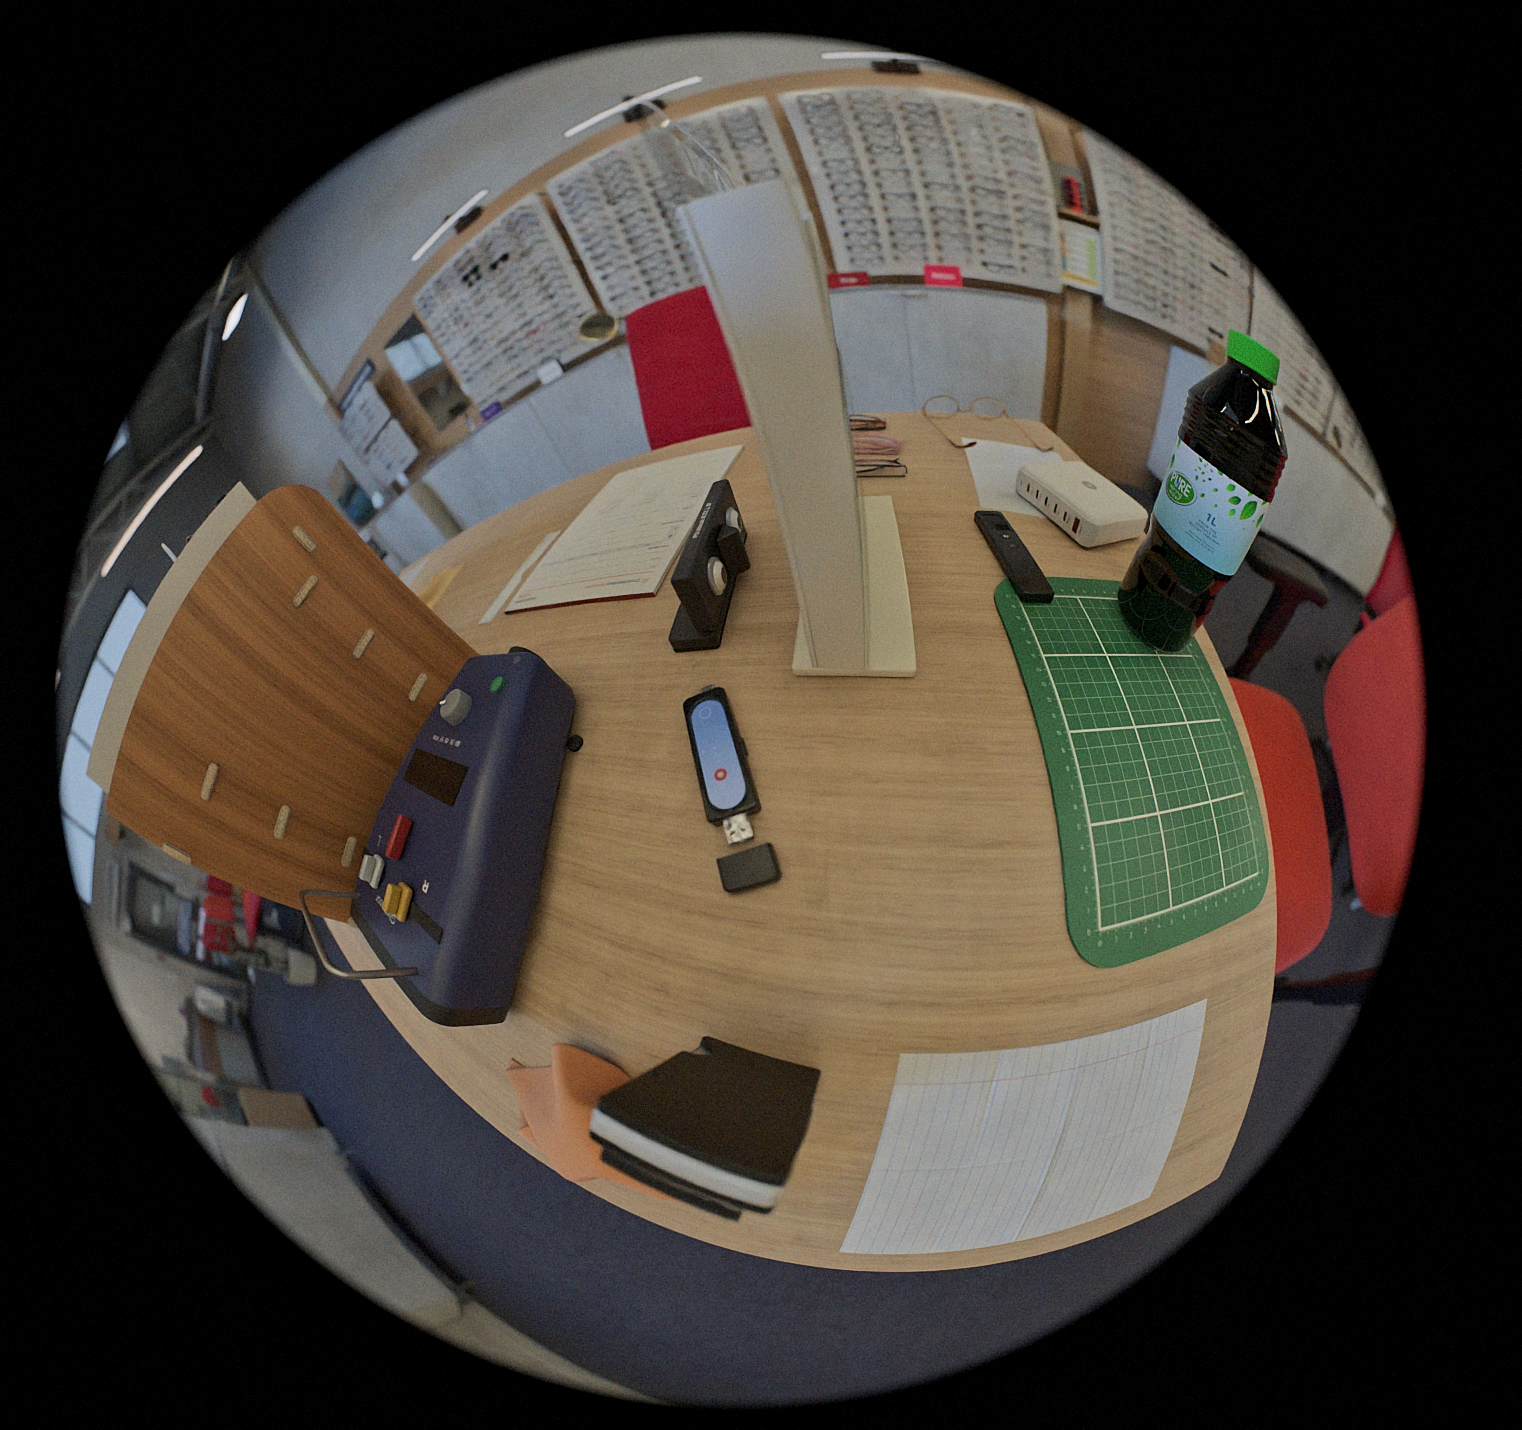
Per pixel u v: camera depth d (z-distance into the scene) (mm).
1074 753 145
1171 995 69
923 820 159
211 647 69
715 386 701
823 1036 124
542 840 192
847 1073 112
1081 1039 83
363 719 188
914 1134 87
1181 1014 60
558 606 335
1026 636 184
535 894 178
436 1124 571
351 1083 639
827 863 163
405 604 212
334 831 161
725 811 178
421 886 142
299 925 1272
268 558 98
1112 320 479
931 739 177
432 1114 596
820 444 100
